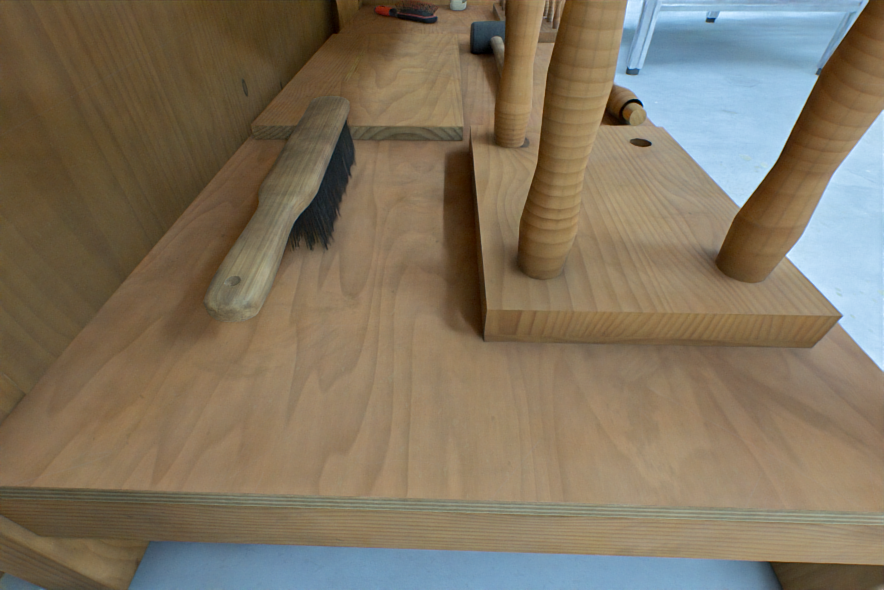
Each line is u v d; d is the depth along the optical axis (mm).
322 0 1237
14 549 271
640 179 391
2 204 353
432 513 224
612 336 280
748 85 1309
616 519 222
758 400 253
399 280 336
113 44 467
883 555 246
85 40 431
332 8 1334
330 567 363
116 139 473
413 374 269
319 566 363
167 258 358
